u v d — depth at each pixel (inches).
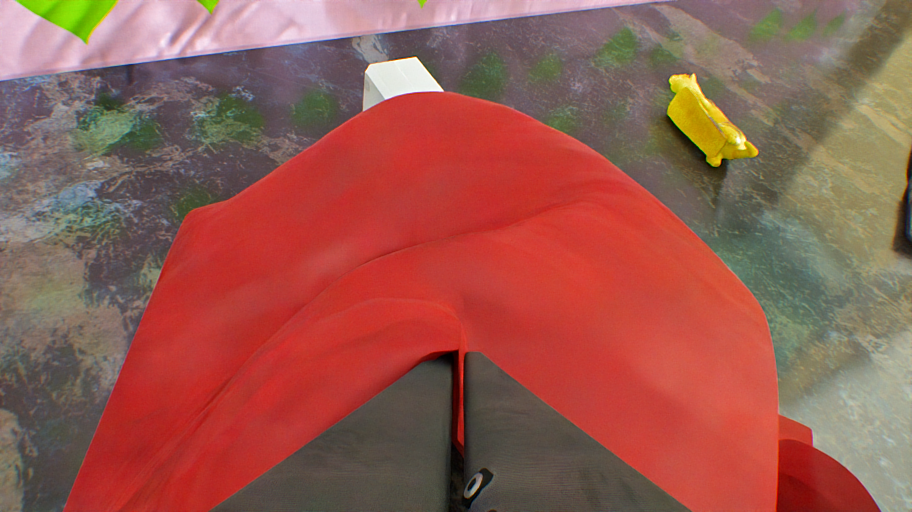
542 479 2.40
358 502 2.17
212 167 13.49
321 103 15.62
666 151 16.61
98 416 9.48
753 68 20.69
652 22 21.78
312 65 16.68
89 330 10.43
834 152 17.97
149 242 11.86
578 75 18.53
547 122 16.63
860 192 16.81
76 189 12.46
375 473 2.43
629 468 2.56
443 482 2.58
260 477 2.44
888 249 15.33
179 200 12.70
